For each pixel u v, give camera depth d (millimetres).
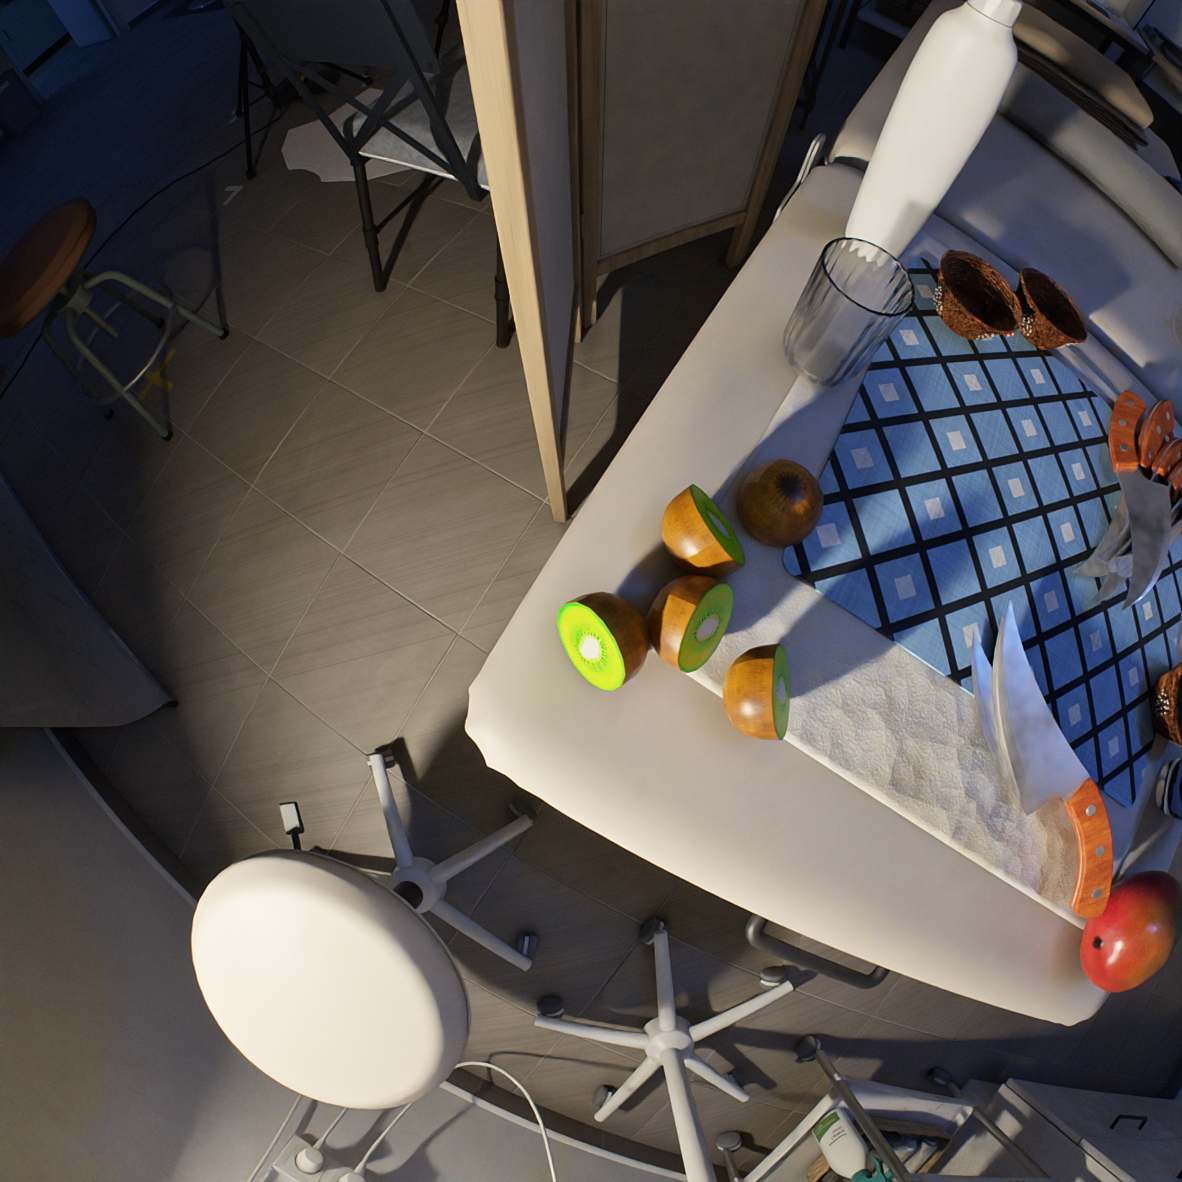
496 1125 720
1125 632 335
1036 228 437
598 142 684
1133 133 500
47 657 807
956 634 337
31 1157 169
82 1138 241
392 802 894
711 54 588
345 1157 482
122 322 1226
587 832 966
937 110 241
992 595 342
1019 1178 364
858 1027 858
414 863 870
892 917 302
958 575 345
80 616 986
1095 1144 384
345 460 1114
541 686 336
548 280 571
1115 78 459
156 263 1273
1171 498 320
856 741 327
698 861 318
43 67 2101
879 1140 493
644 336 1171
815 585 344
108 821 851
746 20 536
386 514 1089
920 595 343
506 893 940
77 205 649
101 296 1259
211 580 1061
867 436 366
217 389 1160
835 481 359
